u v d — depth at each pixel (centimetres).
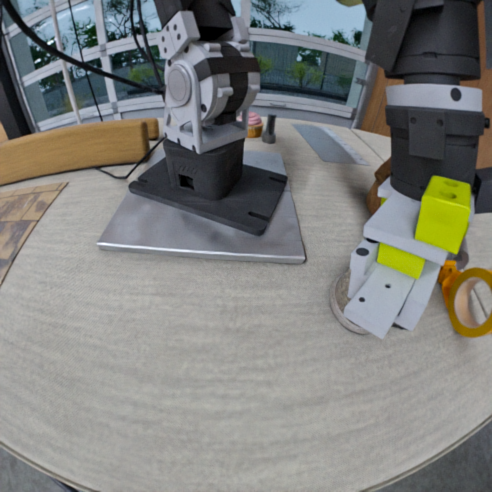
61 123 172.4
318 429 11.6
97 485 7.3
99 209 28.3
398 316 7.6
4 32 74.6
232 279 21.2
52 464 7.3
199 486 8.6
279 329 17.7
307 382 14.4
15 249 22.3
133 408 12.6
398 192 10.0
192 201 25.7
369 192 29.8
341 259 22.9
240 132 22.8
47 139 30.3
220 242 22.7
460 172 6.3
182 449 10.8
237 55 15.0
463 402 9.5
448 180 6.0
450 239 5.2
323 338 17.0
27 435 8.3
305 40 124.9
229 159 23.2
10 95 120.9
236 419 12.6
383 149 48.1
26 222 26.1
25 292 18.4
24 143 29.6
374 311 6.9
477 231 27.2
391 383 13.2
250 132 43.7
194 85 15.3
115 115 176.4
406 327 7.3
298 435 11.5
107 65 136.3
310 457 10.0
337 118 180.1
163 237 23.1
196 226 24.3
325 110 173.7
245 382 14.7
